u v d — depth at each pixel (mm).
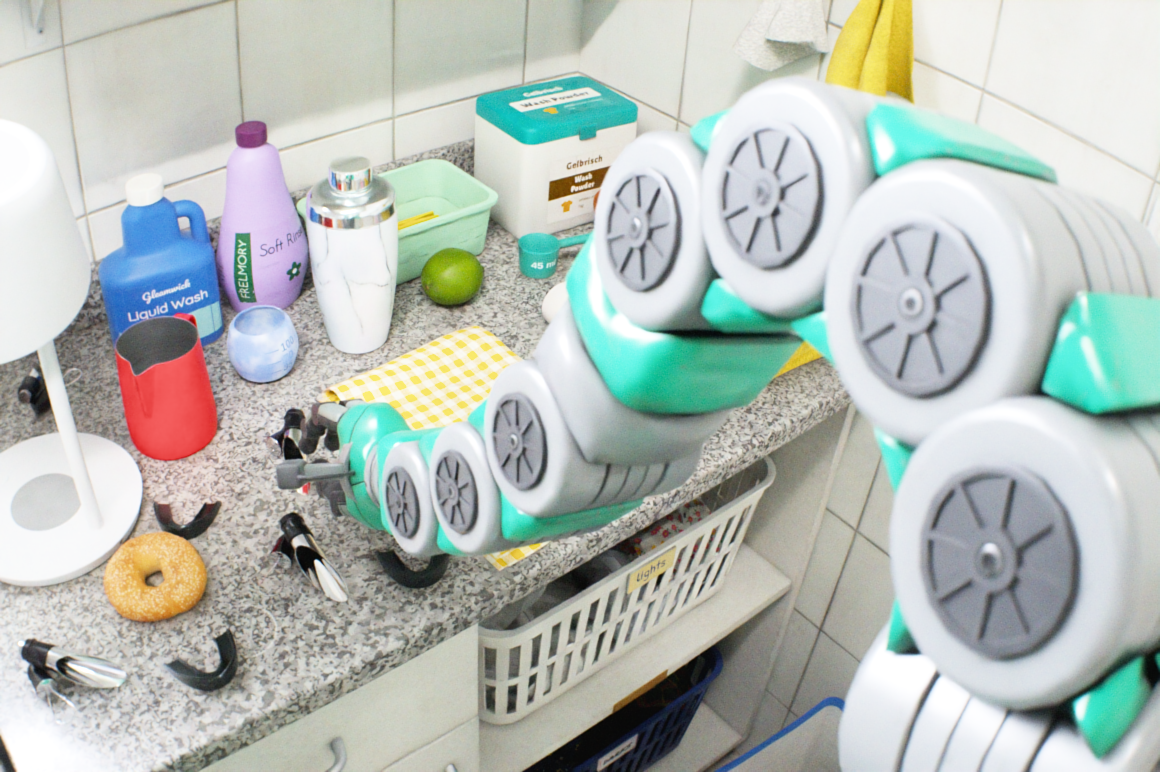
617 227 418
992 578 259
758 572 1400
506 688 1112
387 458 639
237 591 799
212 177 1103
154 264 969
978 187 266
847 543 1314
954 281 271
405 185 1243
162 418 880
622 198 414
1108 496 232
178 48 987
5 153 635
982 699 267
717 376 438
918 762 293
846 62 945
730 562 1337
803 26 1001
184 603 766
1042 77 864
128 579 761
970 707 284
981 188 266
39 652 684
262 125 1003
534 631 1058
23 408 950
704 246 377
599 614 1141
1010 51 880
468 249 1202
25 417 940
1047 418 249
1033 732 264
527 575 843
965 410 273
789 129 327
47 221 641
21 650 682
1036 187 282
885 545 1260
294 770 811
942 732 288
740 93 1178
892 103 340
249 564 823
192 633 760
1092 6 789
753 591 1372
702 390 439
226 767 748
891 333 294
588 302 448
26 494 834
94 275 1038
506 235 1266
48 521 812
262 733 719
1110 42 790
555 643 1196
